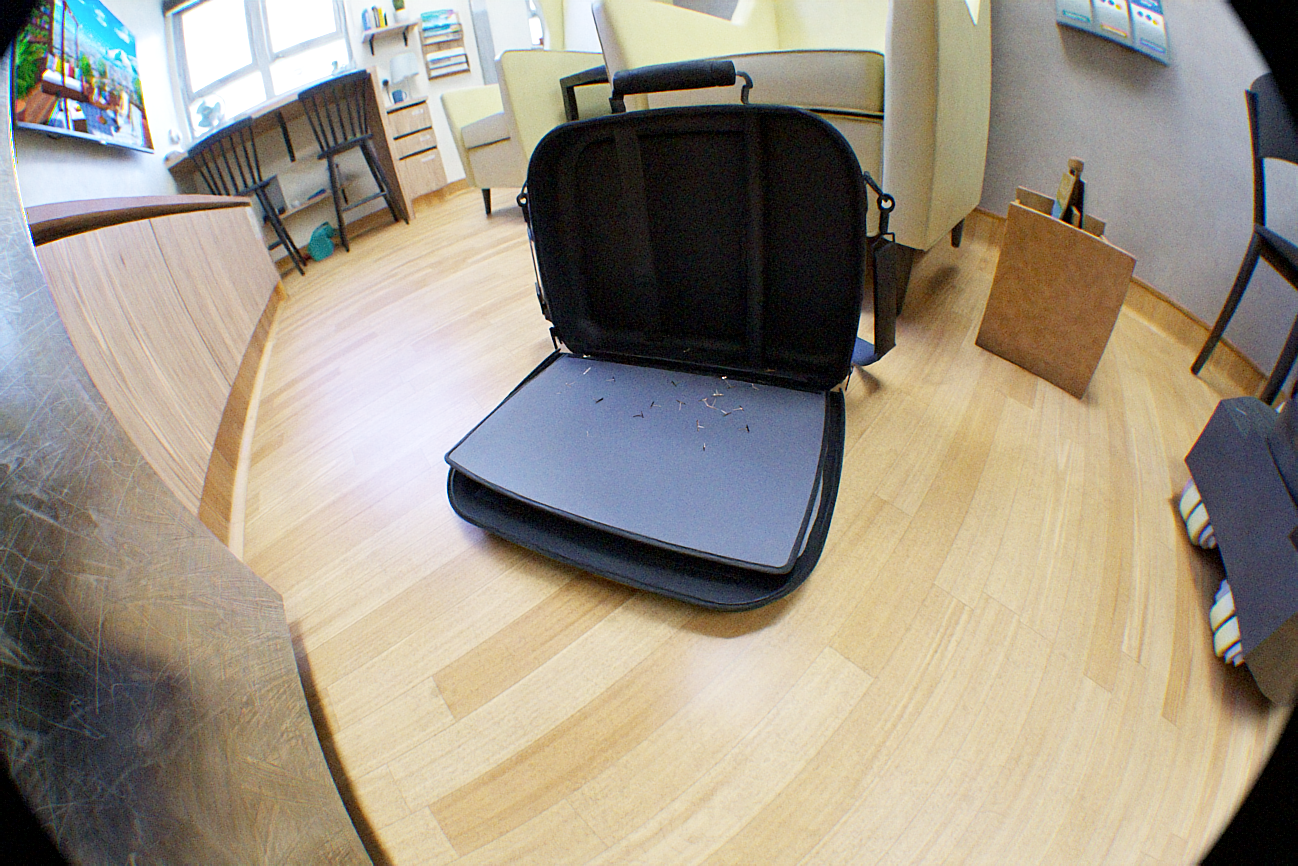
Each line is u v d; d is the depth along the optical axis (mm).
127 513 127
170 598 136
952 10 265
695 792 206
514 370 635
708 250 498
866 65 384
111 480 120
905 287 588
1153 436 306
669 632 307
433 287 1033
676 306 572
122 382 222
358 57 1770
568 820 196
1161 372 394
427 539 404
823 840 158
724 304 539
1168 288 421
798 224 435
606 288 598
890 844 140
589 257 574
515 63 962
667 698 265
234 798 80
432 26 1936
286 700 195
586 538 349
